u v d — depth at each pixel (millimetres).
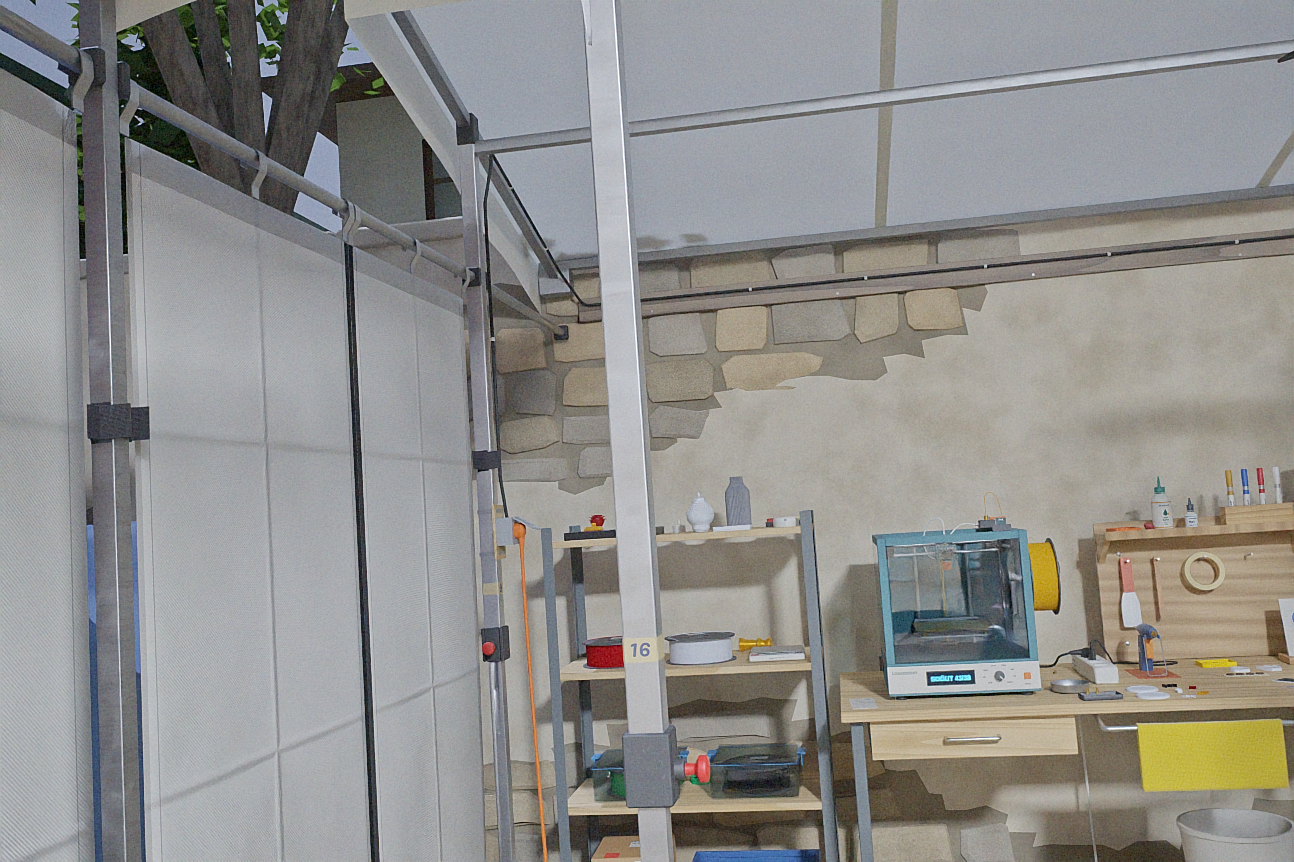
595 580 3552
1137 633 3127
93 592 2771
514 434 3626
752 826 3438
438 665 2334
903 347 3449
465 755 2421
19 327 1252
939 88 2577
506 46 2561
